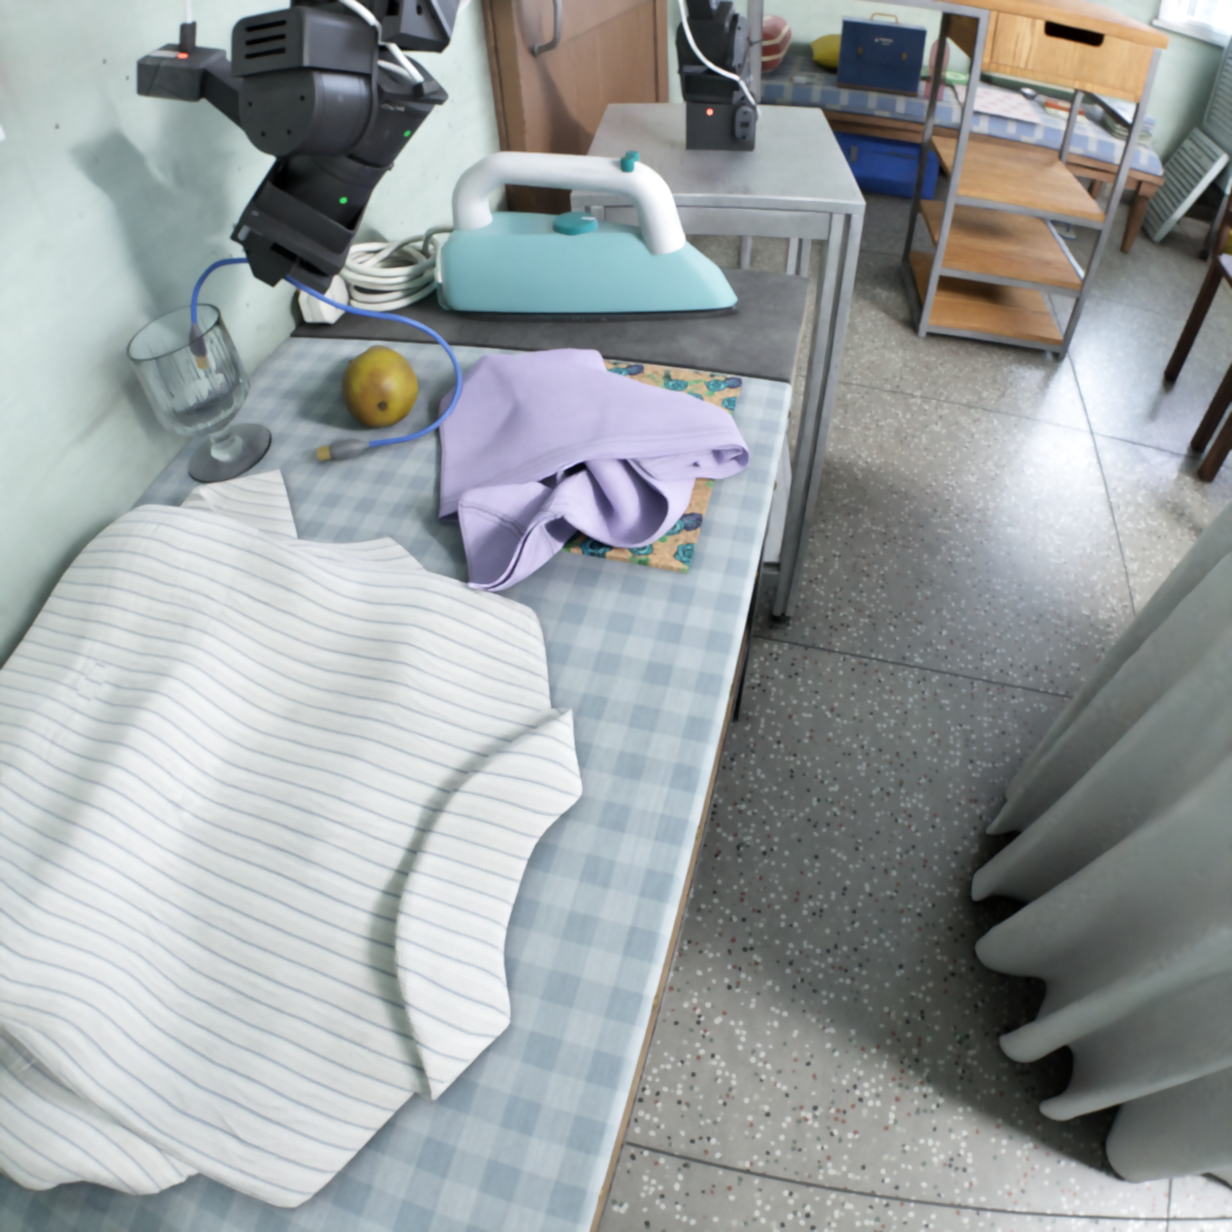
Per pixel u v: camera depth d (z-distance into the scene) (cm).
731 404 57.8
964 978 102.2
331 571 43.5
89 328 47.0
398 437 56.5
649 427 52.3
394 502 53.1
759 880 114.5
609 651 44.2
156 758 35.4
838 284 91.2
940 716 130.9
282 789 37.2
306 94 30.5
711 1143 90.7
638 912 34.6
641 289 64.9
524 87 96.4
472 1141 28.3
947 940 106.1
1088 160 231.9
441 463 55.1
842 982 103.7
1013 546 155.9
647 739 40.5
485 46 90.8
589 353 57.9
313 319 69.1
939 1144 87.6
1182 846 61.9
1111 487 167.3
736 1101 94.1
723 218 85.5
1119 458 174.2
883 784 123.4
